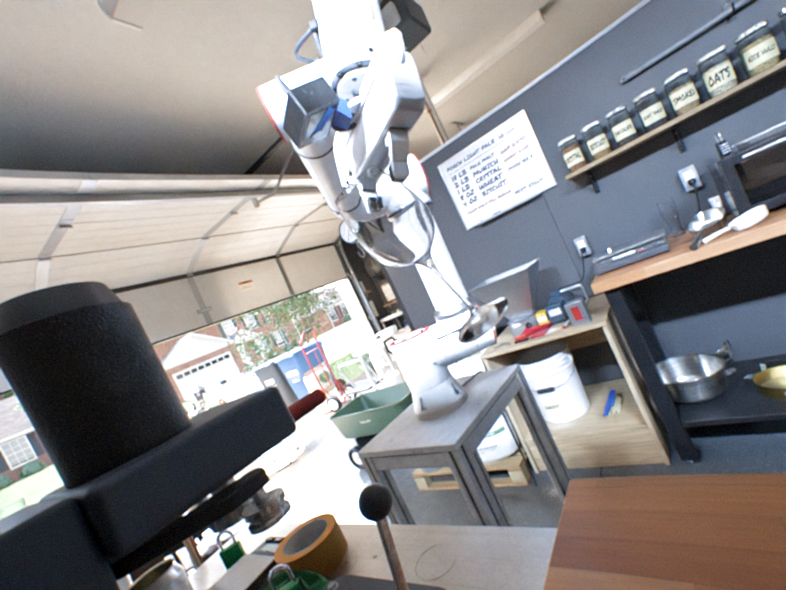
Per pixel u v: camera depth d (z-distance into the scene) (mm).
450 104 4066
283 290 5137
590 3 3385
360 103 434
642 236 1857
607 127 1950
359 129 458
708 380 1648
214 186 2873
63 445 300
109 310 330
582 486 484
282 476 3891
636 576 348
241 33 2024
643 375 1666
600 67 1900
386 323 6649
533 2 2958
